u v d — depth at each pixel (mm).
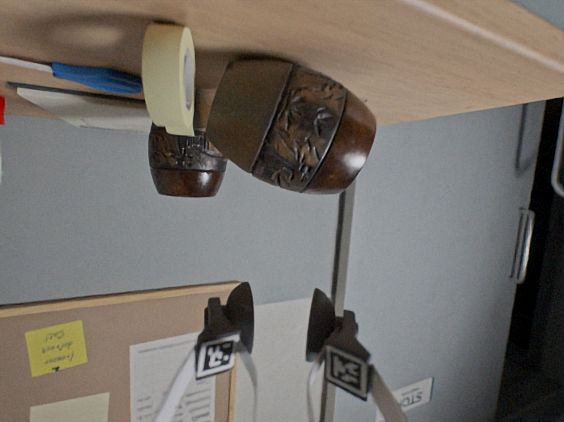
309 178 192
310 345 145
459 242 1075
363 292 897
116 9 150
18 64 230
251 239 776
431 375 1103
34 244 576
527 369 2095
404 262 960
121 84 266
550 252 1985
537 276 4331
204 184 297
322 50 184
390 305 957
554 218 1968
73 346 614
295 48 183
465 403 1232
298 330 880
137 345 670
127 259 652
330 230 885
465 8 144
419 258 990
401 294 973
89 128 591
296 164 185
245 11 145
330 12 142
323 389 953
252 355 822
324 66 210
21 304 576
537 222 4118
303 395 920
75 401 629
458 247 1076
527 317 3430
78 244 608
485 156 1077
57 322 598
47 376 602
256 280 798
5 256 559
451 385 1169
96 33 179
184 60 160
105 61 226
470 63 190
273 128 177
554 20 201
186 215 695
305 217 840
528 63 185
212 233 728
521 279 1207
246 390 827
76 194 595
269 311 828
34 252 577
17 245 565
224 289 740
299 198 824
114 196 625
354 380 123
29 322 577
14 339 570
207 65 222
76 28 174
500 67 194
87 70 239
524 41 169
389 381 1002
